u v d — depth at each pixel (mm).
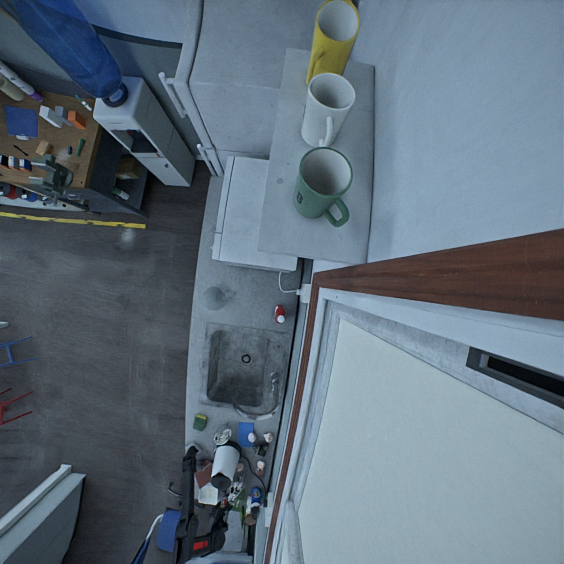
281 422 1022
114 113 886
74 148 1035
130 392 1886
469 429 150
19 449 1861
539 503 113
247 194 709
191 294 1880
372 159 330
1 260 1794
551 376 105
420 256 182
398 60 247
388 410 282
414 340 249
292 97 322
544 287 80
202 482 912
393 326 303
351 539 282
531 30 114
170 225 1855
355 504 293
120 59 835
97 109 882
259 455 958
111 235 1836
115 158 1276
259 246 328
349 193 330
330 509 374
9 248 1793
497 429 131
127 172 1547
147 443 1907
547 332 86
